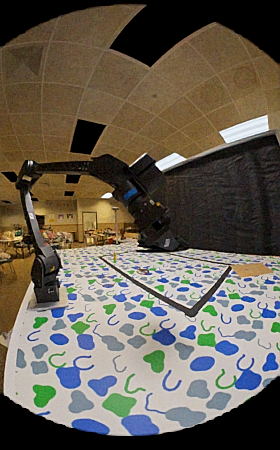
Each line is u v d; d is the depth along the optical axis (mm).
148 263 818
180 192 1233
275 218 462
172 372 103
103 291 462
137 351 172
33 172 361
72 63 505
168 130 1932
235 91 644
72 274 624
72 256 1017
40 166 358
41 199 6837
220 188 846
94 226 10710
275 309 124
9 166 2263
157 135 2117
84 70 653
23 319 205
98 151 2652
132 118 1646
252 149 543
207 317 242
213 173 889
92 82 864
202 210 1028
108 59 552
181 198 1227
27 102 812
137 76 827
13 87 441
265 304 171
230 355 90
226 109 1058
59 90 851
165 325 252
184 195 1201
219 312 244
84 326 249
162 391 62
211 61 366
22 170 349
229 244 792
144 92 1094
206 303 308
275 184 436
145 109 1431
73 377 84
